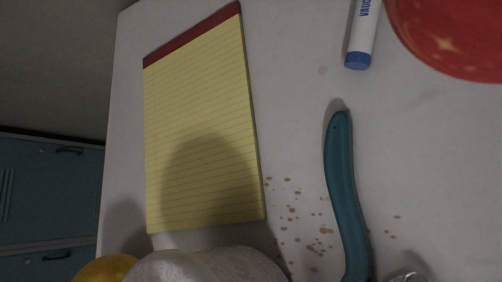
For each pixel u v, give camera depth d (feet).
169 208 1.008
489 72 0.174
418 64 0.654
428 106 0.630
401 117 0.657
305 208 0.751
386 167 0.658
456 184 0.582
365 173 0.682
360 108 0.711
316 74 0.792
